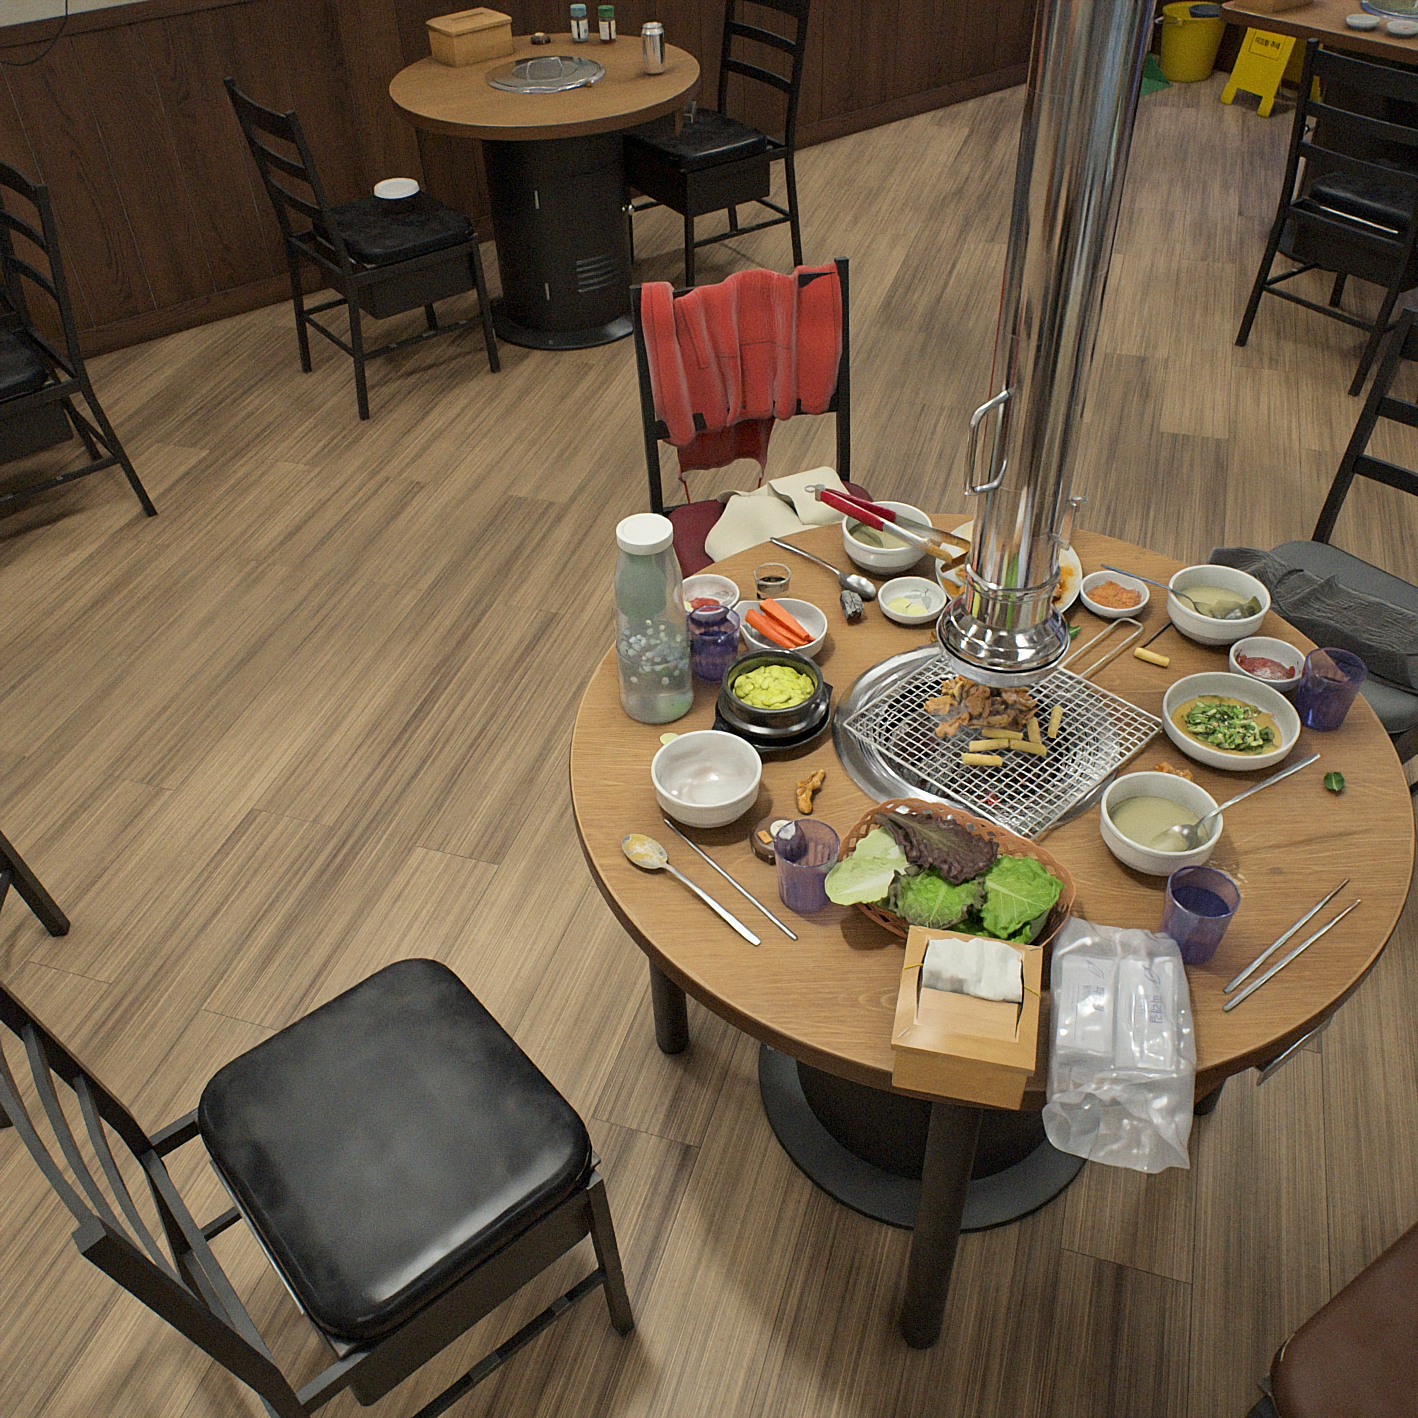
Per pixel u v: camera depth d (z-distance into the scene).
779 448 3.581
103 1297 1.864
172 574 3.227
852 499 1.883
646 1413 1.721
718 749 1.557
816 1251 1.877
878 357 3.967
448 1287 1.427
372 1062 1.606
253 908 2.402
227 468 3.605
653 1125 2.038
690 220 4.146
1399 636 2.148
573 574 3.166
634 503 3.396
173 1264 1.897
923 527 1.834
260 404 3.880
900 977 1.344
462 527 3.340
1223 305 4.152
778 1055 2.097
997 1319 1.796
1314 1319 1.339
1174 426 3.594
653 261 4.576
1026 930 1.296
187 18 3.826
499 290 4.437
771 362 2.509
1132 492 3.351
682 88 3.657
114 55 3.765
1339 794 1.517
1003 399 1.287
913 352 3.983
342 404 3.862
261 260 4.319
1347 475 2.356
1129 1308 1.801
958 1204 1.512
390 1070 1.596
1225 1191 1.924
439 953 2.308
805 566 1.898
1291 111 5.532
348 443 3.686
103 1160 1.371
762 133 4.167
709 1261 1.872
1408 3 4.004
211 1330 1.186
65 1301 1.861
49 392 3.113
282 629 3.041
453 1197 1.466
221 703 2.847
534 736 2.730
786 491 2.326
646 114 3.555
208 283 4.256
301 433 3.739
